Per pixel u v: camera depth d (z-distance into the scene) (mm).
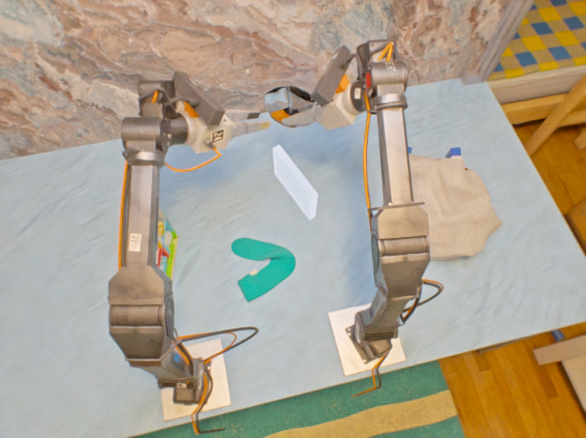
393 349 1005
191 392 884
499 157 1252
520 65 1796
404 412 1625
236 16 989
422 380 1672
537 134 1988
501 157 1252
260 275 1084
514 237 1141
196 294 1067
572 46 1848
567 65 1804
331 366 995
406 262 662
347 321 1032
